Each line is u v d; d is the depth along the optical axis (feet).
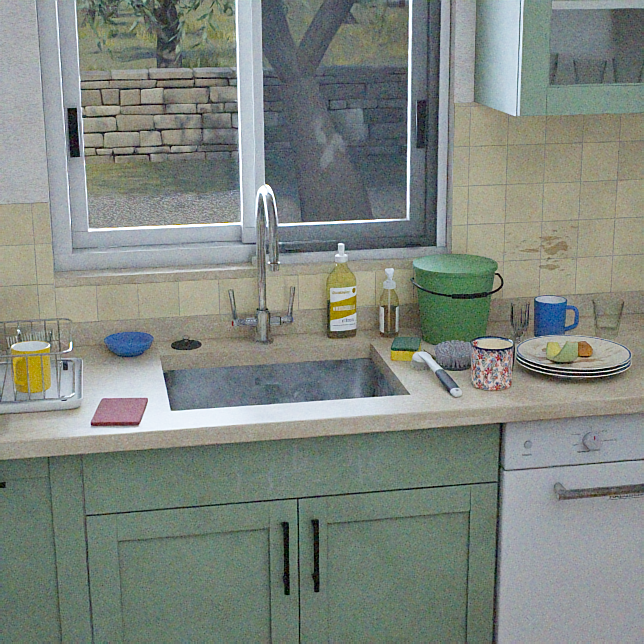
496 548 9.303
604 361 9.329
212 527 8.716
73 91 9.991
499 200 10.444
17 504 8.433
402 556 9.085
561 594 9.323
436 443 8.862
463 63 10.100
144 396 8.905
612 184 10.594
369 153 10.306
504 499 9.021
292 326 10.377
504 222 10.505
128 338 10.048
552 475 9.038
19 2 9.348
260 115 10.034
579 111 9.222
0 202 9.716
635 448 9.090
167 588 8.806
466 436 8.891
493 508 9.088
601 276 10.804
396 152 10.350
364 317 10.474
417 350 9.630
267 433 8.391
